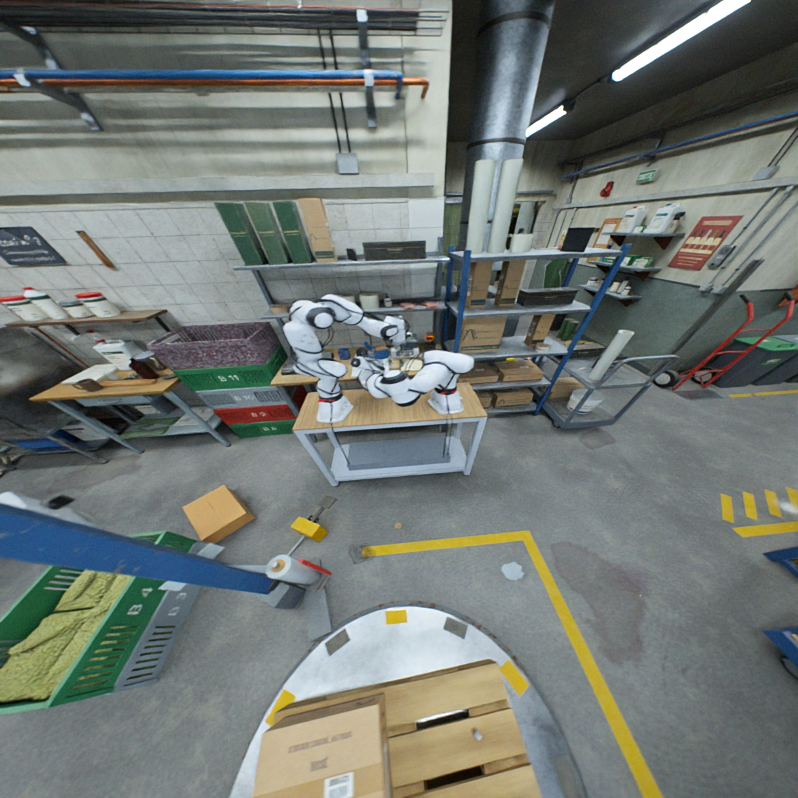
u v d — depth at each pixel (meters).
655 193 2.703
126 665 0.973
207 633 1.201
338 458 1.924
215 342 1.556
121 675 0.952
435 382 1.072
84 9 0.912
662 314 2.819
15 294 1.592
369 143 1.232
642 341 3.081
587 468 1.943
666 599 1.262
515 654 1.116
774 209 1.925
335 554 1.477
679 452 2.051
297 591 1.236
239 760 0.910
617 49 1.764
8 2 0.812
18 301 1.509
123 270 1.545
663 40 1.627
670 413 2.463
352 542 1.531
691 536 1.508
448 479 1.892
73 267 1.509
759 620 1.187
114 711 1.012
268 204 1.269
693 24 1.478
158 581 1.138
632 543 1.485
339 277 1.689
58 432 2.047
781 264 2.093
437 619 1.172
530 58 1.243
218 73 0.927
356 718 0.764
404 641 1.112
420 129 1.209
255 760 0.872
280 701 0.980
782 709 0.972
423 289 1.802
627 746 0.913
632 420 2.392
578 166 3.702
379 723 0.757
